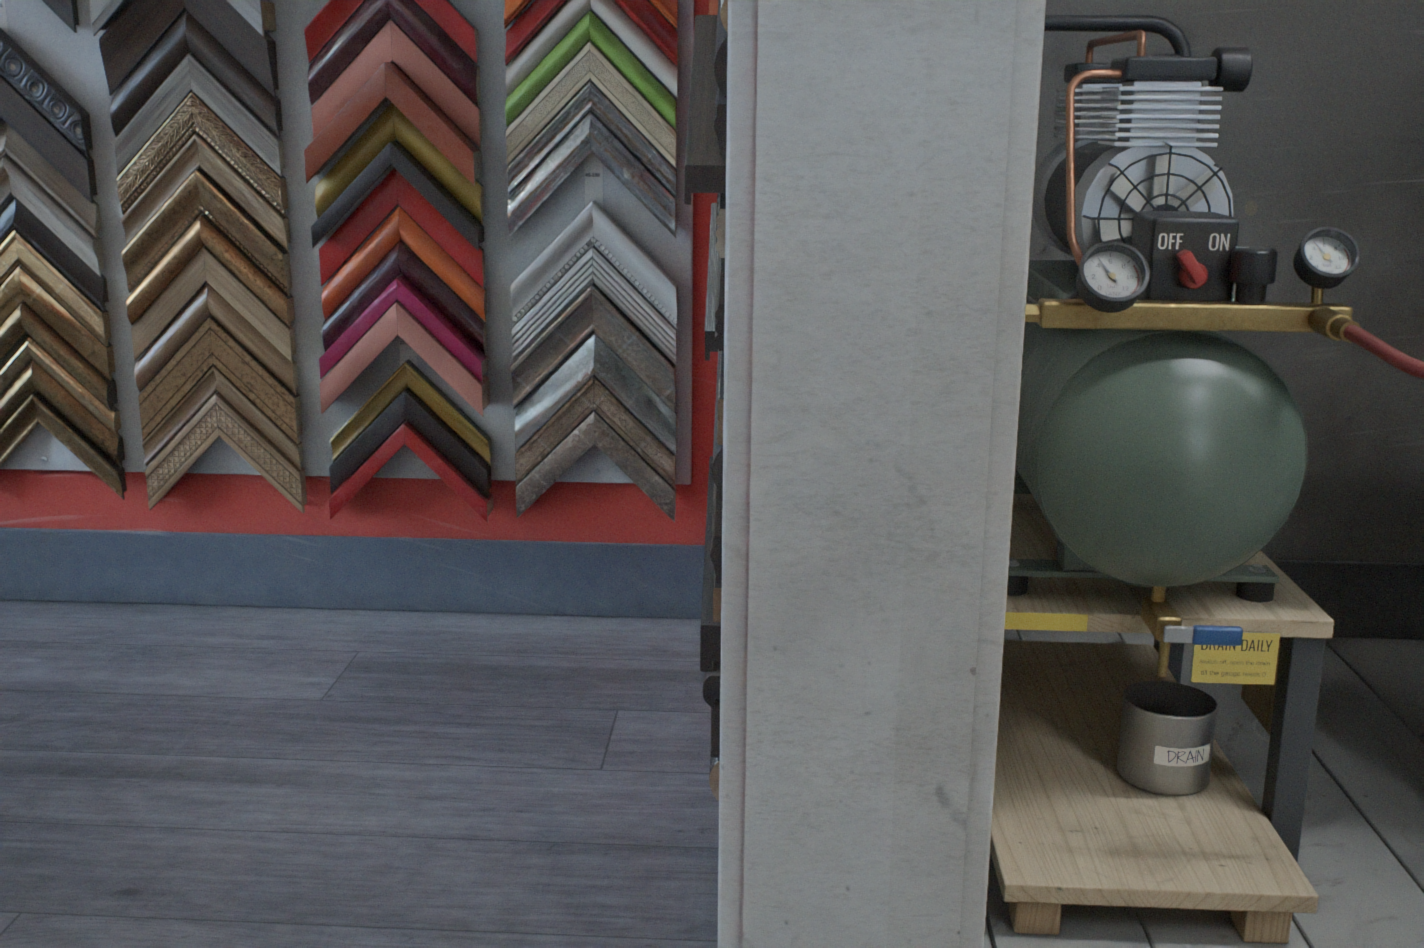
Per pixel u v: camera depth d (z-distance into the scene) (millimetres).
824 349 878
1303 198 1810
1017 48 829
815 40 831
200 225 1859
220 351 1909
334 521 2000
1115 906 1297
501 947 1226
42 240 1891
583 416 1905
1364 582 1927
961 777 946
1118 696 1611
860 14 826
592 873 1344
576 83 1796
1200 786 1384
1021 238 857
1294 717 1307
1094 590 1350
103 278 1908
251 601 2032
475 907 1287
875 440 890
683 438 1926
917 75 833
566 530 1982
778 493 903
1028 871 1244
